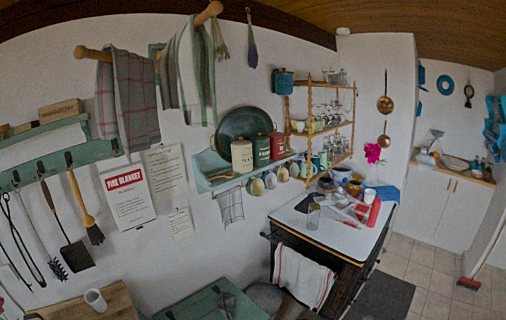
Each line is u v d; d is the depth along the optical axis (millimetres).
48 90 370
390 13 724
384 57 1146
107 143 539
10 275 263
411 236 1693
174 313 791
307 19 1071
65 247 443
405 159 1239
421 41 995
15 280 278
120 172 543
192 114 426
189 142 765
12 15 163
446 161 1385
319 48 1221
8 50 208
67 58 386
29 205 370
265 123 998
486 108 1000
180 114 712
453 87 1274
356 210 1134
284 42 983
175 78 446
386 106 1254
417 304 946
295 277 1016
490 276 671
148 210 646
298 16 1028
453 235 1203
